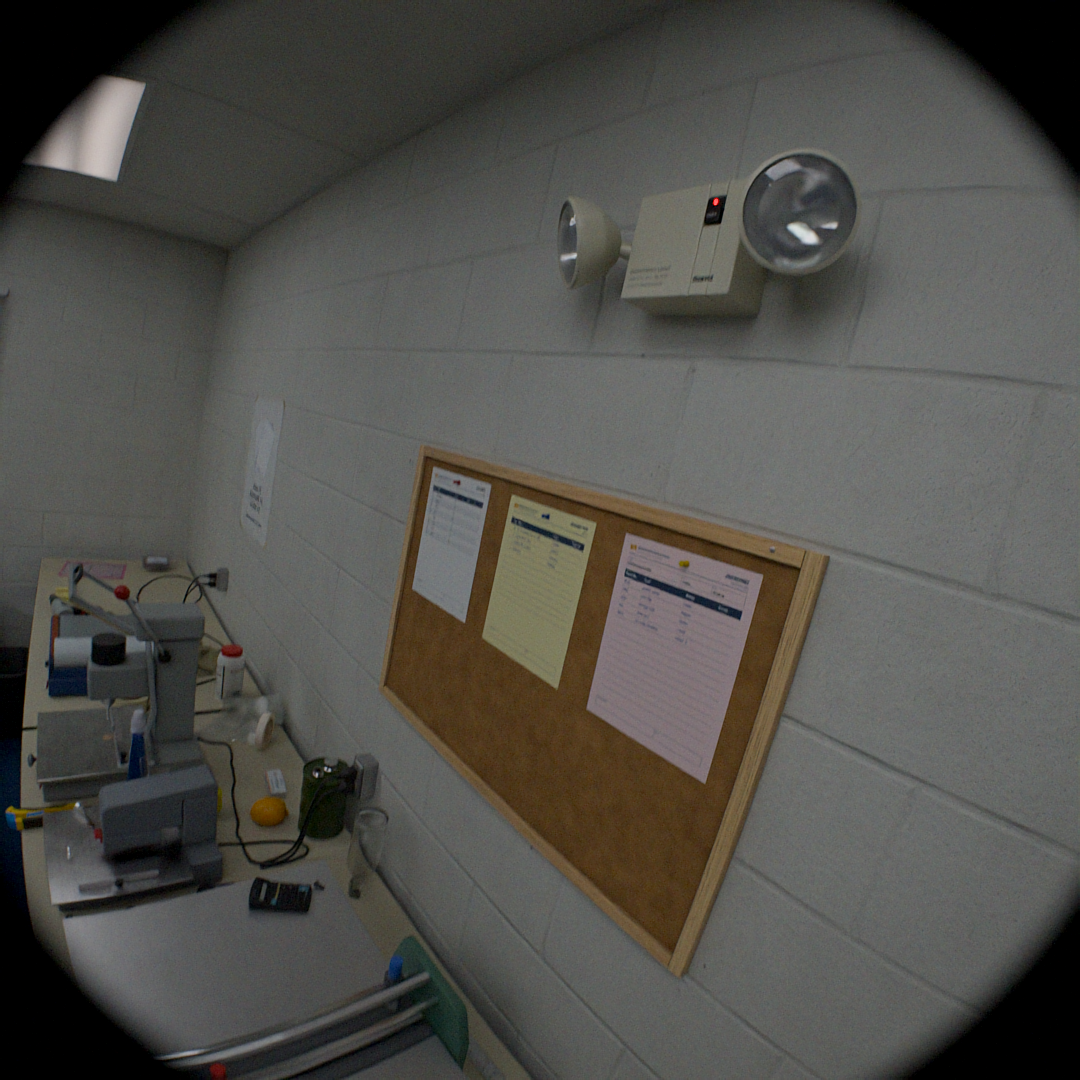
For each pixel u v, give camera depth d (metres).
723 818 0.674
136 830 1.067
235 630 2.387
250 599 2.227
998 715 0.487
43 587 2.380
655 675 0.767
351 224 1.666
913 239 0.555
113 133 1.541
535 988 0.928
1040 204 0.459
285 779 1.581
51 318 2.535
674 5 0.785
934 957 0.500
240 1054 0.645
